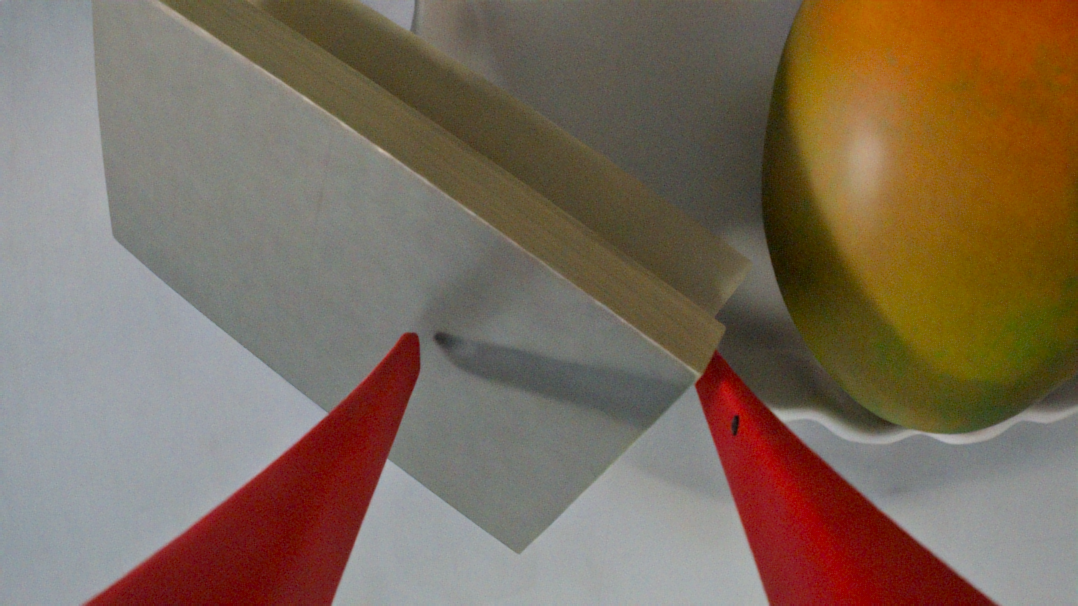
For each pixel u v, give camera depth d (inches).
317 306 7.33
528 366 6.24
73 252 9.51
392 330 6.92
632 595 9.44
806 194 5.99
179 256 8.21
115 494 9.96
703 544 9.26
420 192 5.60
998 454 8.77
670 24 8.16
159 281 9.43
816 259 6.06
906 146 5.14
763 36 8.08
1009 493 8.82
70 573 10.28
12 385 9.92
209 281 8.20
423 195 5.60
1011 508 8.84
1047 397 7.14
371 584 9.75
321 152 5.87
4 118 9.35
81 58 9.12
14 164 9.43
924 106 5.00
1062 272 4.80
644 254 6.73
